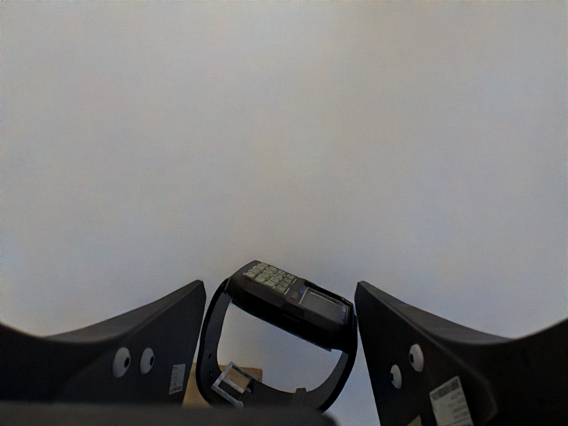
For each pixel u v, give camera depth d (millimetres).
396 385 100
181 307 117
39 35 223
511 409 55
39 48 225
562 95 247
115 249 266
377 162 255
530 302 294
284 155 251
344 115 245
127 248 266
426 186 262
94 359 68
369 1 225
